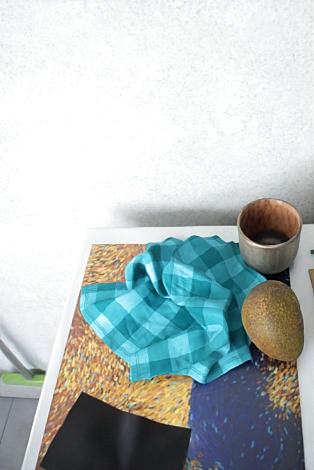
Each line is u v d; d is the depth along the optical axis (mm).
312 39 545
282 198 747
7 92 629
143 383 548
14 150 708
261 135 656
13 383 1335
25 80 613
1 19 550
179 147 683
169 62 581
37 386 1459
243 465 473
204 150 684
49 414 531
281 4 517
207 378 542
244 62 574
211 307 561
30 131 678
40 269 948
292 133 650
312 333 571
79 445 492
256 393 526
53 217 821
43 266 939
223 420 508
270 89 600
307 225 692
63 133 677
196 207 777
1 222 842
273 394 523
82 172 734
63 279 970
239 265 651
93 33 558
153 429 505
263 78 589
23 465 494
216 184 734
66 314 627
